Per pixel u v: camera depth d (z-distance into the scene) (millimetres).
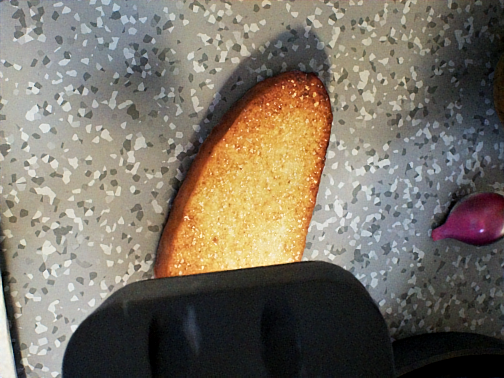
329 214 369
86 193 330
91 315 148
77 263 332
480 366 385
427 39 375
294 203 348
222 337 147
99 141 329
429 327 395
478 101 388
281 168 344
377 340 147
